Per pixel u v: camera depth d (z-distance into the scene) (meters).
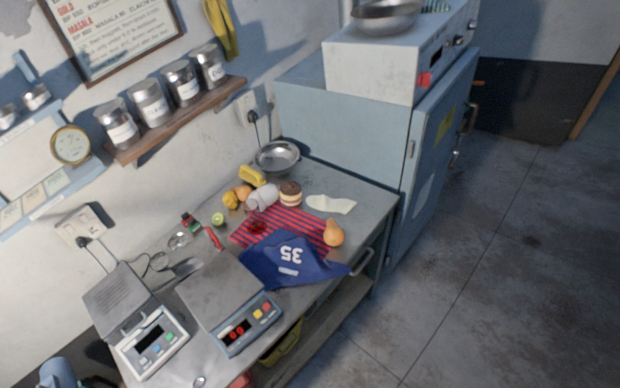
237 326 0.763
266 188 1.068
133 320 0.814
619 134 1.426
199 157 1.211
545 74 1.417
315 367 1.256
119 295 0.861
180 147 1.139
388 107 0.827
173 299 0.964
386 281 1.420
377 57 0.763
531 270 1.162
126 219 1.126
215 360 0.760
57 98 0.692
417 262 1.422
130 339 0.816
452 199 1.596
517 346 0.997
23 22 0.702
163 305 0.880
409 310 1.272
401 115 0.805
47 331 1.116
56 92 0.819
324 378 1.206
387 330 1.249
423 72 0.717
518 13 1.372
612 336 0.889
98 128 0.932
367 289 1.248
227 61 1.092
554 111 1.469
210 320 0.779
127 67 0.907
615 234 1.108
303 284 0.835
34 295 1.022
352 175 1.137
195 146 1.178
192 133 1.146
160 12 0.885
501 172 1.582
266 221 1.070
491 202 1.478
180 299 0.955
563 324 0.979
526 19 1.358
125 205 1.100
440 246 1.430
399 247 1.199
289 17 1.196
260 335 0.769
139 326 0.784
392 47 0.710
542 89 1.464
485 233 1.374
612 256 1.058
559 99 1.422
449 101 0.847
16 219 0.747
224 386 0.699
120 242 1.152
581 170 1.380
